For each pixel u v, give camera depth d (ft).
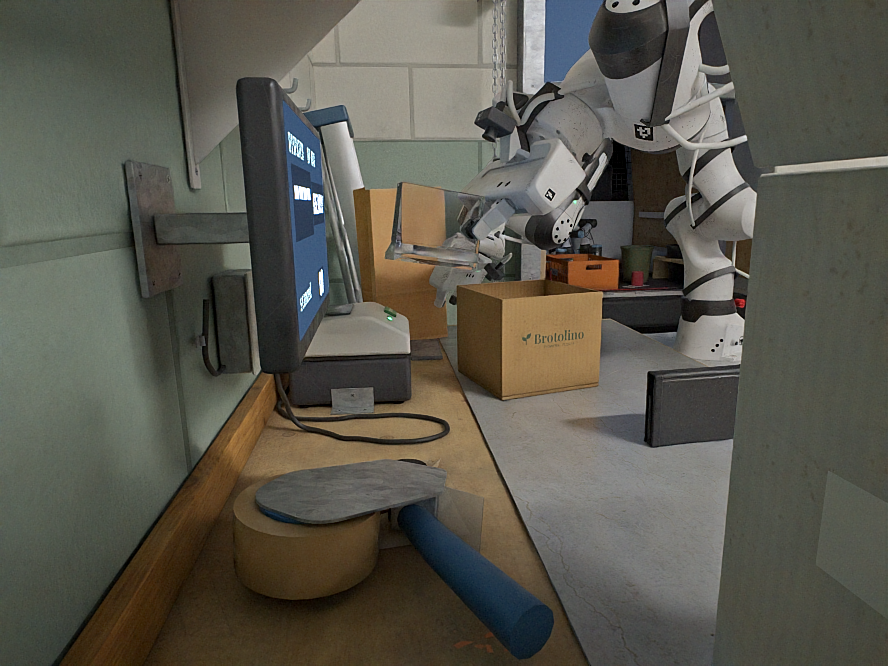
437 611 1.377
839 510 0.624
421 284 4.023
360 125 6.111
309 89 5.568
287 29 1.823
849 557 0.614
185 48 1.801
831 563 0.638
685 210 4.560
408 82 6.084
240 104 1.110
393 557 1.591
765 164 0.695
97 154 1.263
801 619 0.688
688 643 1.249
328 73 5.969
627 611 1.350
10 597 0.924
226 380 2.224
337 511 1.415
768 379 0.722
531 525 1.716
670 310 12.580
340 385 2.745
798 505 0.684
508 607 1.176
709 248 4.607
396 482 1.593
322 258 1.822
